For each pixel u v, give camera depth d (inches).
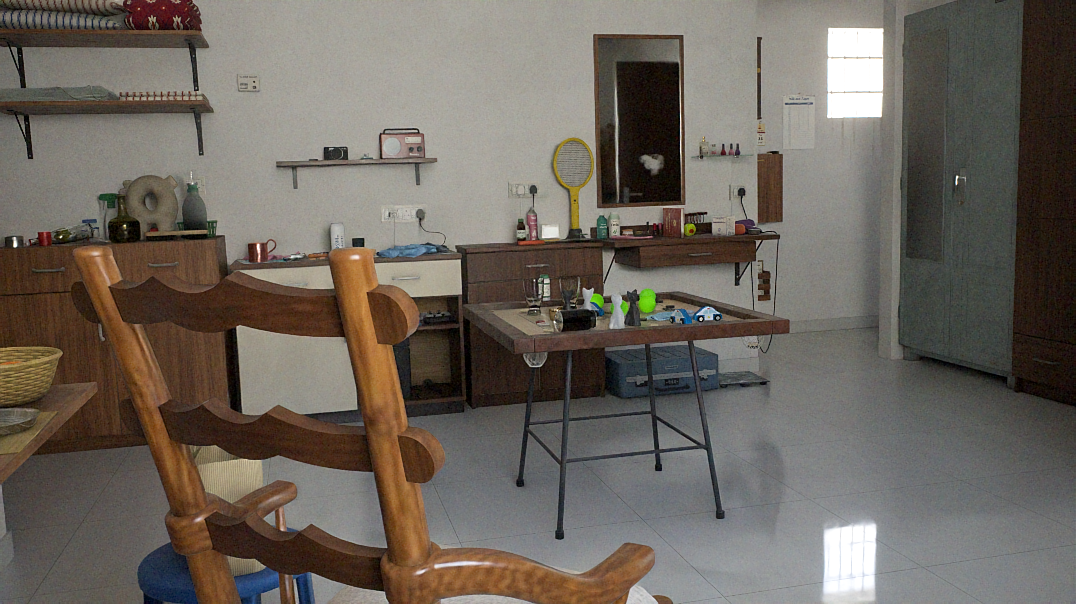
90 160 170.02
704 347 204.64
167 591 60.41
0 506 110.66
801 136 252.61
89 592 102.08
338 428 36.77
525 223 191.49
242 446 38.66
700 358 188.01
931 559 103.67
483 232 189.54
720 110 199.25
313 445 36.94
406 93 182.61
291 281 166.06
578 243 181.75
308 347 168.11
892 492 126.01
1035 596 93.83
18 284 152.48
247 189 177.32
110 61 168.98
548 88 189.48
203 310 36.16
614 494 128.82
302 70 177.33
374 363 33.91
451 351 187.23
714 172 200.53
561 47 189.18
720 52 197.76
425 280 171.98
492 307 134.01
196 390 161.29
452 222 187.74
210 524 43.42
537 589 39.00
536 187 189.22
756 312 117.50
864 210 260.27
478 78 185.74
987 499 122.13
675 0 194.00
